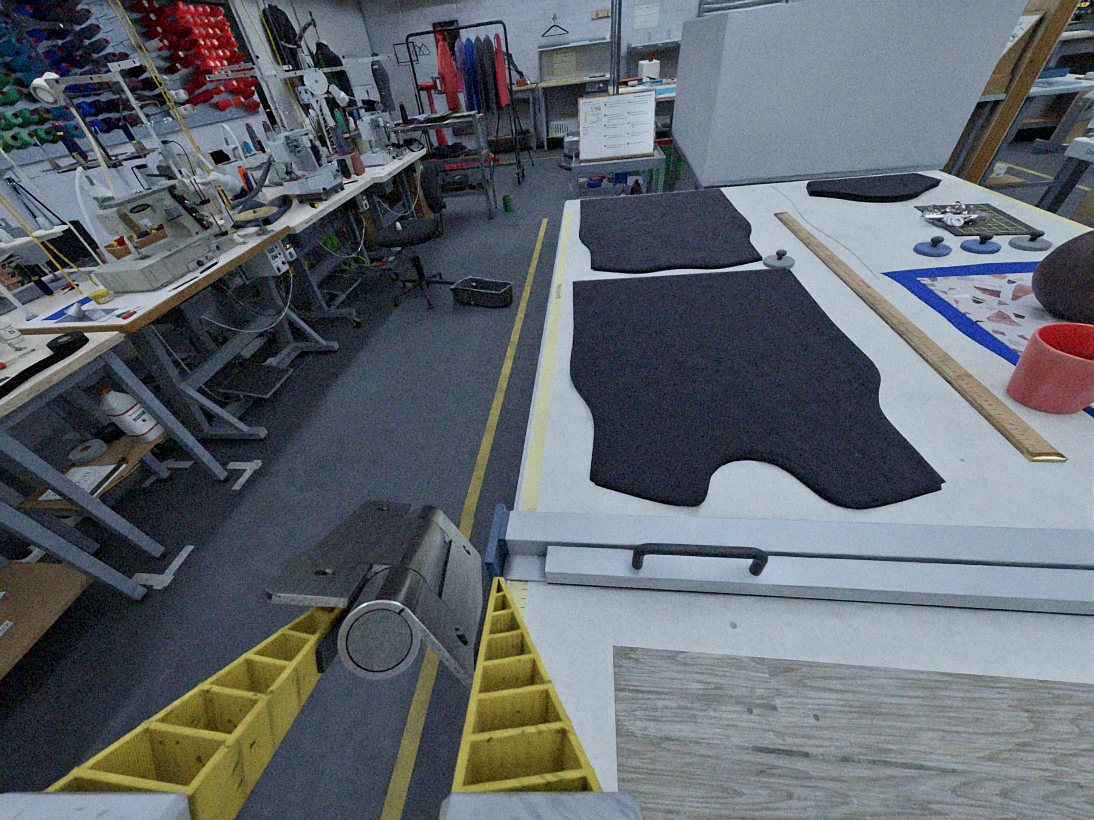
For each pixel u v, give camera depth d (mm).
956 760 327
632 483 551
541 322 2666
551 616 443
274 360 2477
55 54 2650
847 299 856
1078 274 662
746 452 570
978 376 647
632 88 4451
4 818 60
